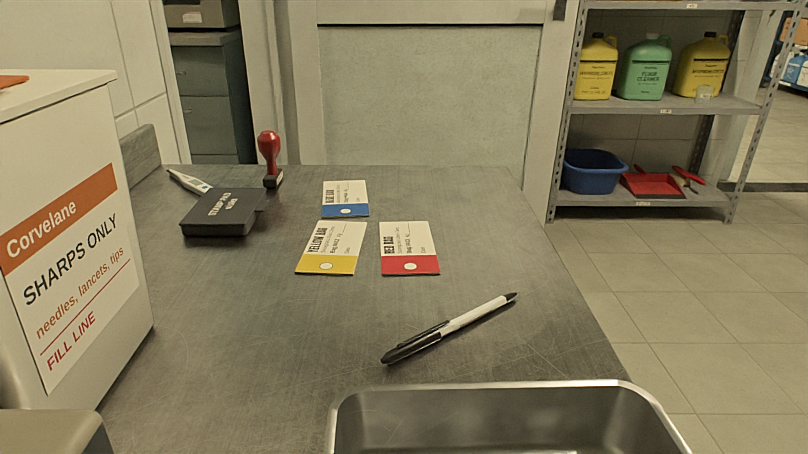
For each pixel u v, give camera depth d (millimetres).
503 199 633
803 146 3589
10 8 477
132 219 357
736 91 2568
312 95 1794
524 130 1954
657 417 266
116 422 315
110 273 329
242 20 1718
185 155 871
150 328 391
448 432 292
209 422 316
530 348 380
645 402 276
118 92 663
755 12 2400
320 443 302
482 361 367
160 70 782
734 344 1651
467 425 291
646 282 1981
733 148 2882
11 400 250
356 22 1703
